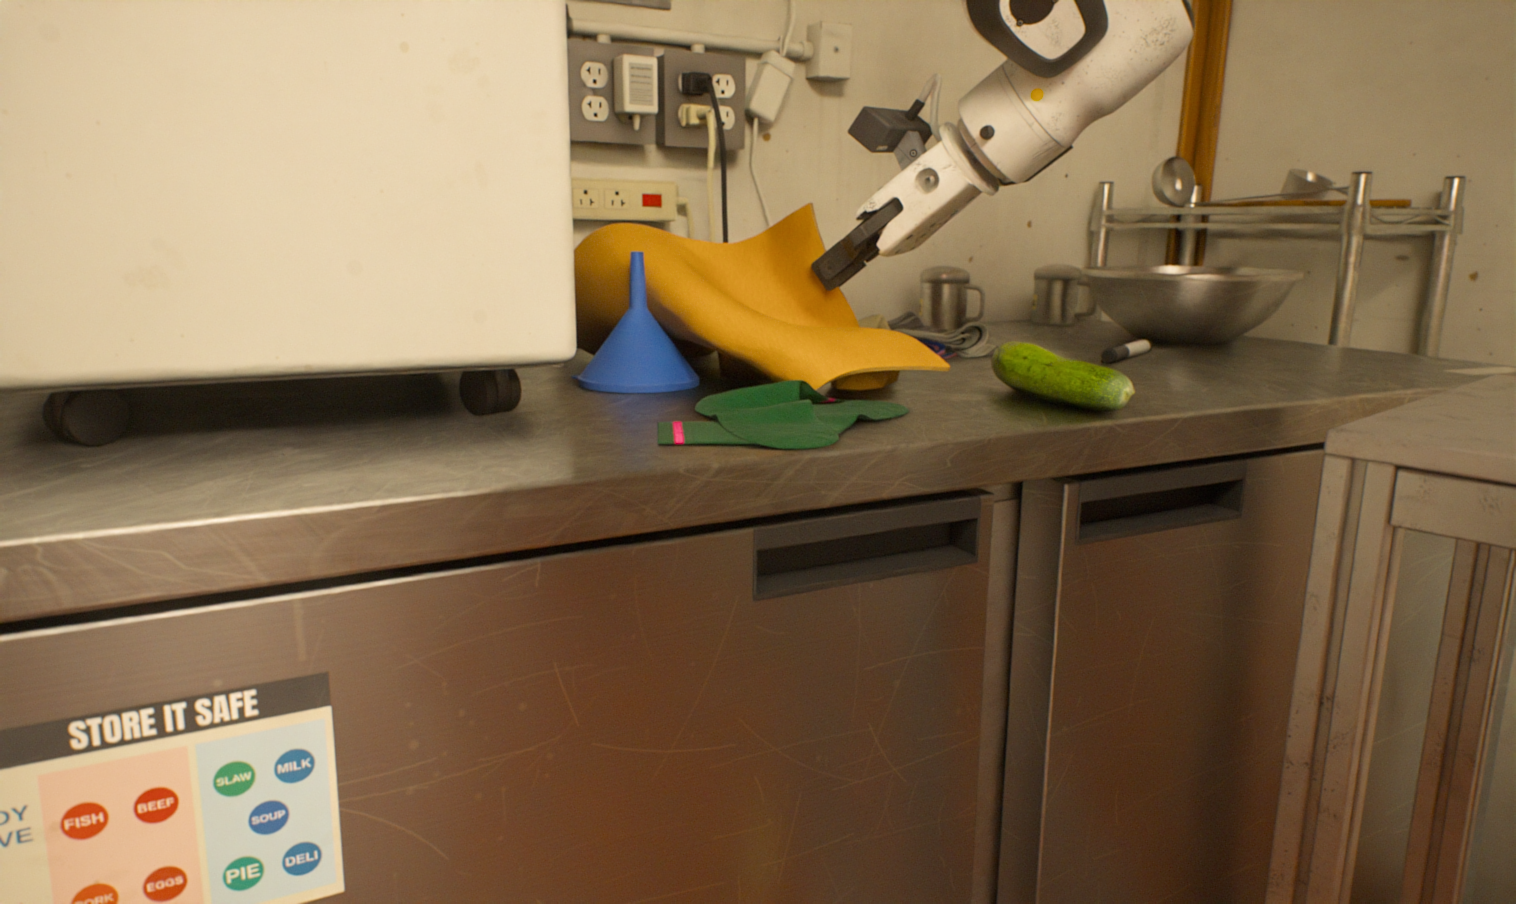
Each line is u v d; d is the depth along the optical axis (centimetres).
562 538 63.3
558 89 75.0
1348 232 137.6
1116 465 85.0
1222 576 95.2
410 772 62.5
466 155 72.9
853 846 80.5
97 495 57.9
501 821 65.9
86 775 54.3
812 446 71.9
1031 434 79.9
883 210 90.2
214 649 56.0
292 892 60.5
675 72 134.1
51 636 52.3
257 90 66.3
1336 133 164.1
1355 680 66.5
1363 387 102.9
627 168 138.4
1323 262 167.8
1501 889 153.7
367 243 71.0
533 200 75.6
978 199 166.7
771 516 73.2
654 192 137.2
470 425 78.6
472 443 72.3
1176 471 89.4
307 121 67.9
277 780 58.9
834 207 154.5
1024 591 89.2
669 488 66.1
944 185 87.2
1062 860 92.4
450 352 74.9
